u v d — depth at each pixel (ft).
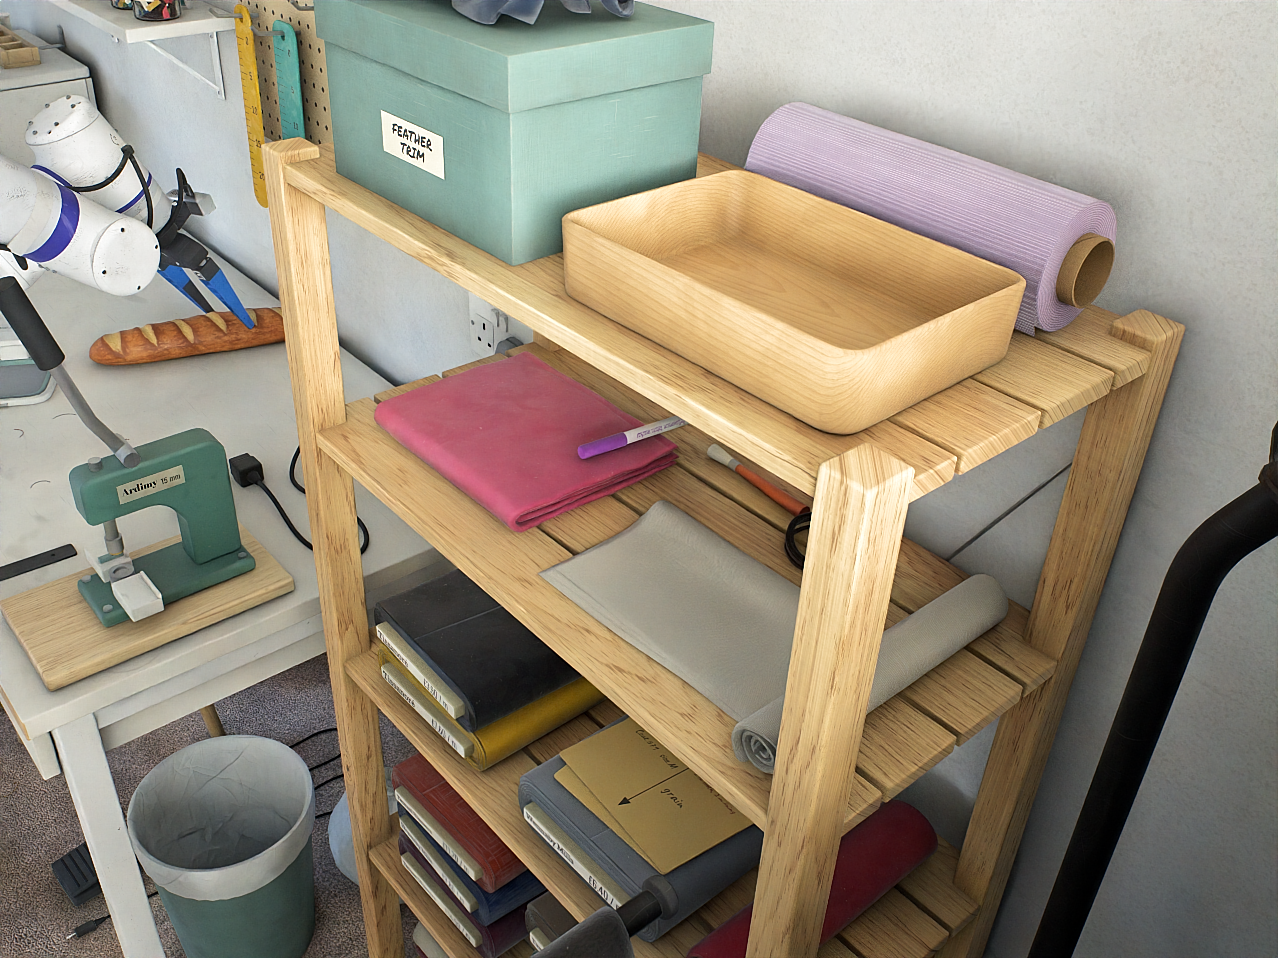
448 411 3.807
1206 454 2.743
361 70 3.017
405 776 4.493
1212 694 2.938
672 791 3.605
